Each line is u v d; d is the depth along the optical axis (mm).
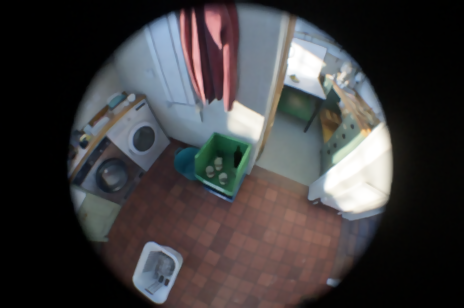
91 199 687
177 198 1270
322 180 1031
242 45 374
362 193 600
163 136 1529
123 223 1052
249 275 827
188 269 856
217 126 962
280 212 1158
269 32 278
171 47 415
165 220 1127
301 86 1300
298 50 1462
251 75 494
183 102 798
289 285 717
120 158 986
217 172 1108
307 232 1007
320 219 1062
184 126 1187
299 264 831
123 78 847
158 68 579
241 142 926
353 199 711
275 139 1707
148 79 767
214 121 925
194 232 1072
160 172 1454
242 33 322
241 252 962
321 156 1530
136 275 583
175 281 767
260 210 1184
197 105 774
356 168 563
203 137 1202
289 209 1167
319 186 1051
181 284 755
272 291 705
